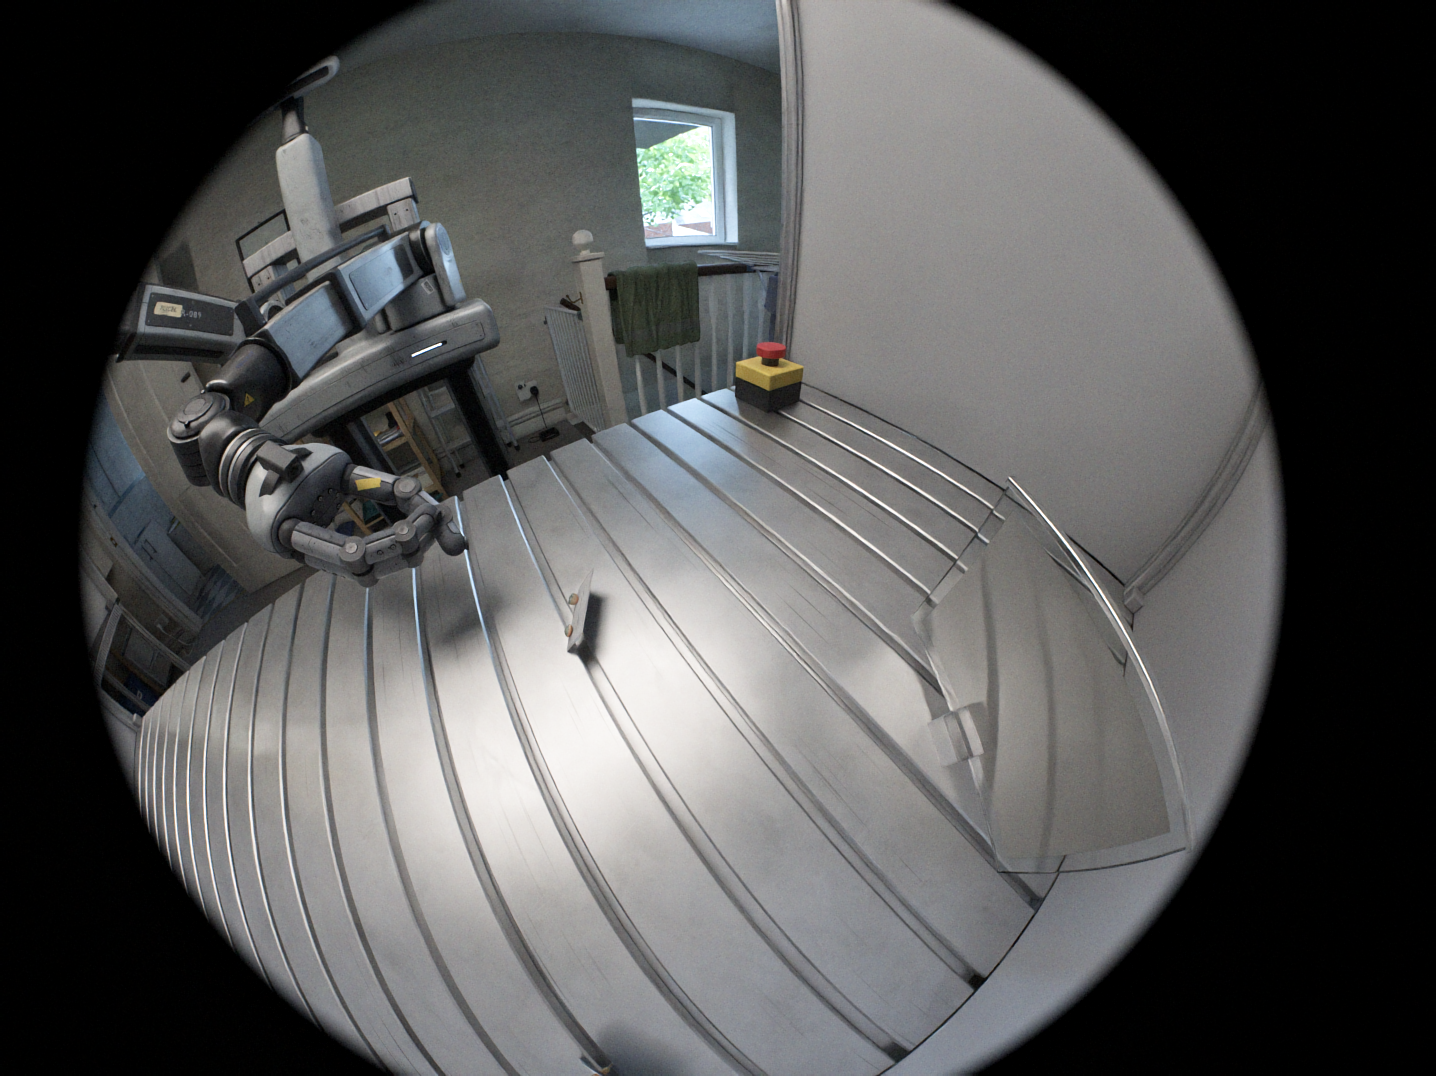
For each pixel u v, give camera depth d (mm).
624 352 2189
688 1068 53
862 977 82
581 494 336
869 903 110
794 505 307
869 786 152
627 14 495
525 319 1687
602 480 349
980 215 183
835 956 93
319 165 203
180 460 94
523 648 223
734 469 349
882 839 131
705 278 2134
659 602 245
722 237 2100
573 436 2060
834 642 214
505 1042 54
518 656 219
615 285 1129
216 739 135
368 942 81
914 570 248
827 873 125
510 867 130
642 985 90
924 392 349
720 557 270
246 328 141
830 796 152
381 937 83
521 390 1884
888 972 80
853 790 152
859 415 427
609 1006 81
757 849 137
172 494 670
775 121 1440
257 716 164
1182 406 101
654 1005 82
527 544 294
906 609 225
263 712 169
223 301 184
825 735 175
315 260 201
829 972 88
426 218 1033
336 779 148
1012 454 288
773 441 396
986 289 226
